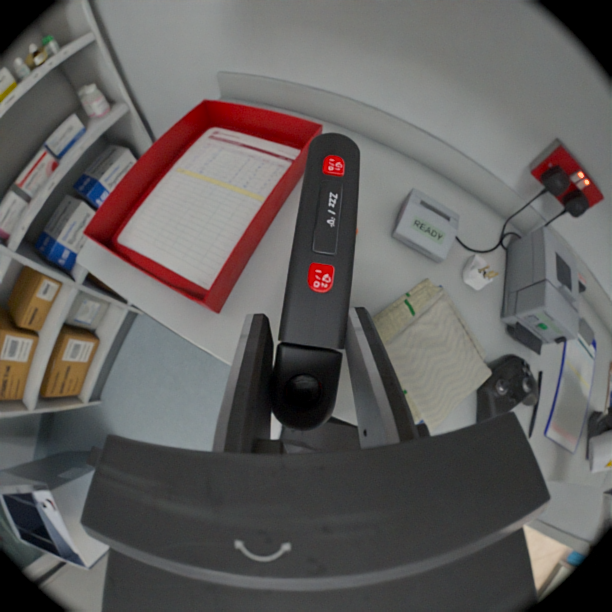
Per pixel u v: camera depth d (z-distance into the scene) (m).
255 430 0.056
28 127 0.348
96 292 0.769
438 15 0.142
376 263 0.344
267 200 0.289
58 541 0.314
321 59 0.300
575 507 0.273
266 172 0.367
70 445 0.910
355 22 0.209
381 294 0.332
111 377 1.052
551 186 0.233
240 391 0.062
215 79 0.408
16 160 0.373
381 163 0.399
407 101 0.313
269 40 0.285
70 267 0.651
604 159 0.135
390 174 0.393
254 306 0.319
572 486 0.349
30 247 0.546
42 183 0.385
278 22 0.243
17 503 0.357
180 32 0.280
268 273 0.331
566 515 0.287
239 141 0.386
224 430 0.051
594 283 0.311
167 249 0.325
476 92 0.225
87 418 0.974
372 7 0.173
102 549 0.412
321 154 0.098
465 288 0.344
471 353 0.305
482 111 0.248
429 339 0.306
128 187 0.314
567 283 0.246
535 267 0.274
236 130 0.400
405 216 0.329
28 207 0.373
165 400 1.050
